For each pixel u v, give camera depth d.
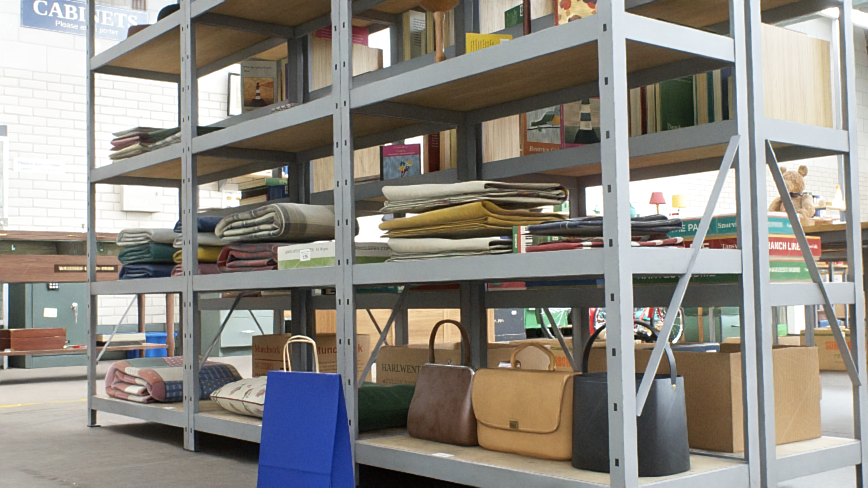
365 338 3.819
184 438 3.239
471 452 2.288
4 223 7.640
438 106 2.705
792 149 2.504
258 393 2.947
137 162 3.575
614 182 1.844
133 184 4.063
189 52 3.249
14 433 3.746
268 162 3.653
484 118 2.736
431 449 2.345
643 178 2.869
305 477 2.216
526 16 2.454
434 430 2.456
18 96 8.191
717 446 2.235
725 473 2.007
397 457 2.354
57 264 6.183
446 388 2.465
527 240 2.247
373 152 3.773
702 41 2.029
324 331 7.446
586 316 3.049
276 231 2.939
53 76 8.373
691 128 2.255
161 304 8.868
